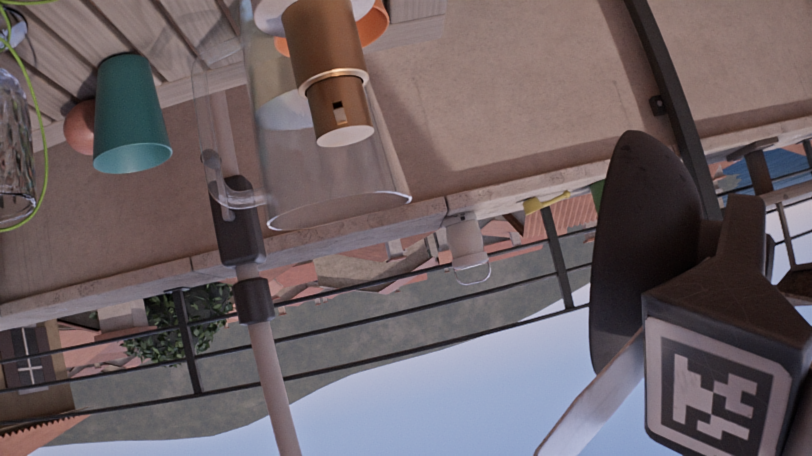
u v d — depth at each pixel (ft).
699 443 0.186
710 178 4.412
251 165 4.828
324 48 0.753
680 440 0.195
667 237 0.235
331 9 0.764
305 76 0.762
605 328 0.242
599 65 4.852
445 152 4.790
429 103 4.848
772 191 4.445
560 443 0.167
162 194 4.824
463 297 5.397
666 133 4.756
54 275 4.768
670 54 4.852
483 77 4.864
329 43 0.754
